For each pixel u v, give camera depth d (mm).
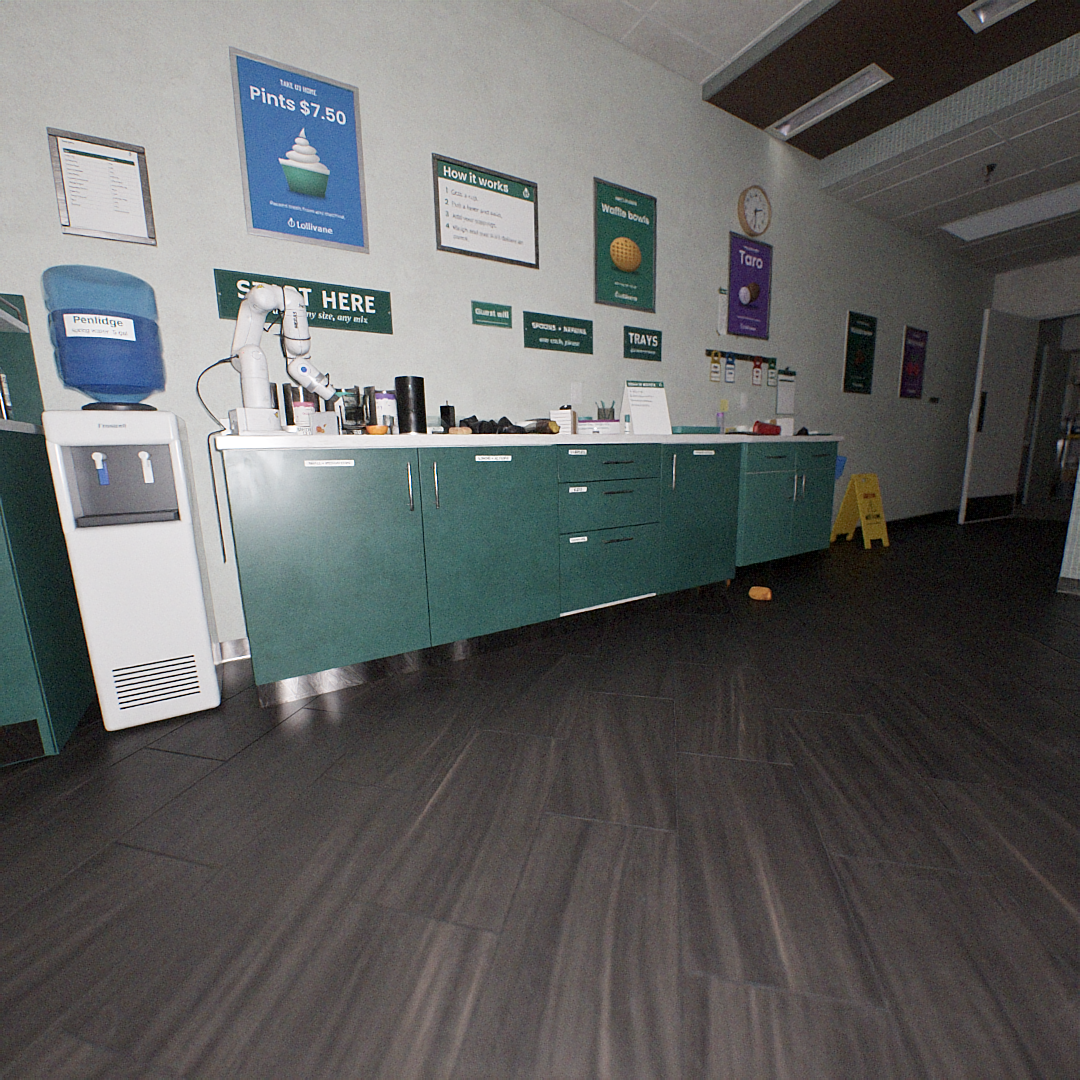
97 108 1591
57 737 1407
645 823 1107
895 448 4728
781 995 742
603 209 2647
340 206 2002
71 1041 690
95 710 1650
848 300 3969
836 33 2416
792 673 1826
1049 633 2132
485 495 1914
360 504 1676
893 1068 644
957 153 3108
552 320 2582
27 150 1522
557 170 2485
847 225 3821
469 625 1961
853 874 955
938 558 3602
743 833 1069
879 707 1570
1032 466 6560
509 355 2500
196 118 1729
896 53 2541
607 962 802
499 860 1014
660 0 2300
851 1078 636
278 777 1291
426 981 777
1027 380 5172
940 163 3224
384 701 1687
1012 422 5173
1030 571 3175
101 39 1568
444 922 878
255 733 1501
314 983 775
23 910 901
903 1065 647
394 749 1409
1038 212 3876
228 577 2000
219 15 1715
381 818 1139
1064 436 7429
